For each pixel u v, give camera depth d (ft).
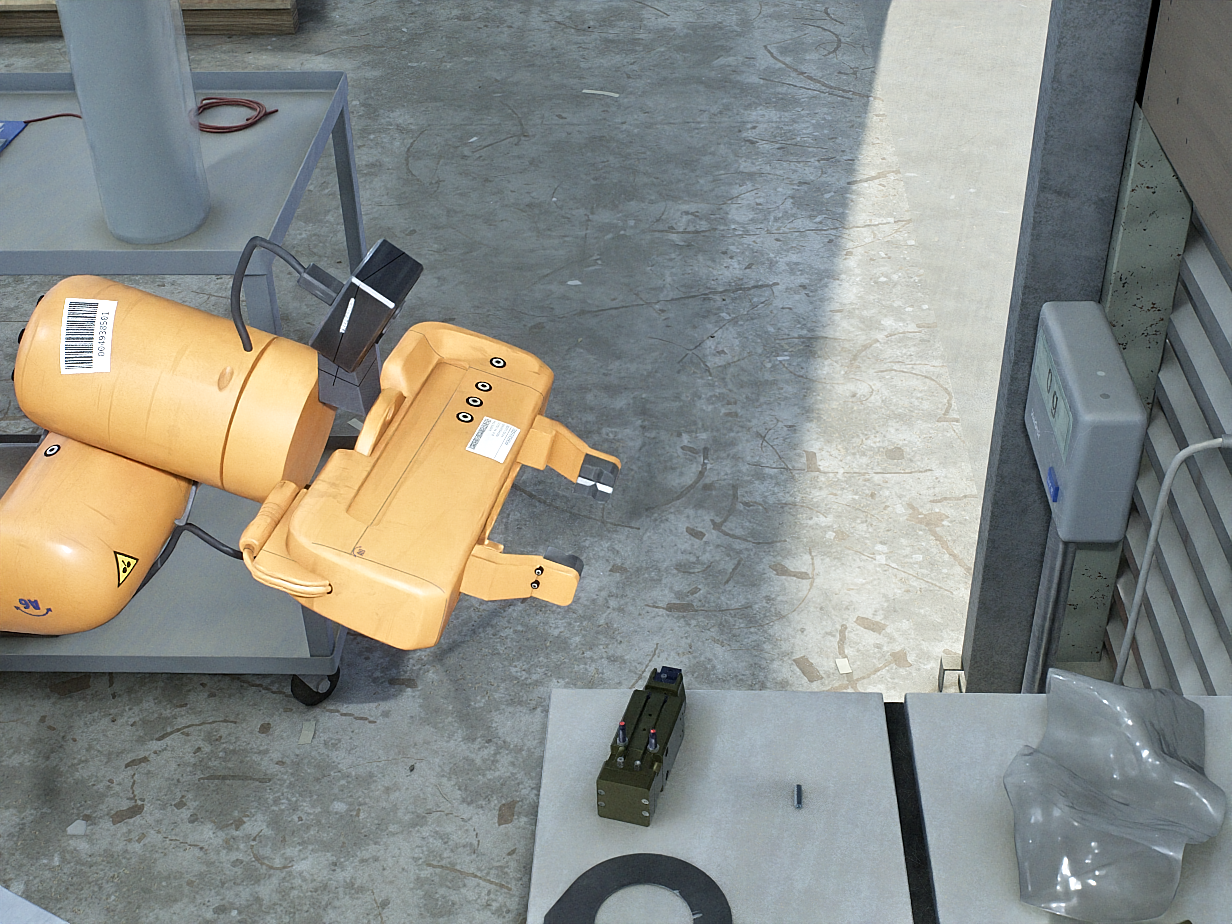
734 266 11.370
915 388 10.037
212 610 7.825
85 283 2.353
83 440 2.374
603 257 11.521
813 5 15.604
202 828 7.223
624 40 14.959
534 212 12.124
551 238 11.776
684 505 9.103
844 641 8.145
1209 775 4.077
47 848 7.147
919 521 8.937
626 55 14.654
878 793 4.052
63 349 2.290
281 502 2.231
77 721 7.795
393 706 7.833
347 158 7.862
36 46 15.158
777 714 4.287
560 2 15.824
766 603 8.398
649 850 3.917
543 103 13.801
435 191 12.452
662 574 8.609
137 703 7.889
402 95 14.010
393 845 7.119
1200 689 6.124
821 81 14.063
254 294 6.282
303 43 15.072
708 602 8.414
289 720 7.770
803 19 15.302
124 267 6.219
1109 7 5.725
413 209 12.208
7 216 6.660
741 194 12.296
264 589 7.947
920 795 4.048
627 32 15.124
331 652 7.405
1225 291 5.866
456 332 2.593
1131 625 4.194
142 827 7.236
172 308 2.360
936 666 7.981
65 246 6.431
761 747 4.190
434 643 2.166
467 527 2.227
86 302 2.320
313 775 7.472
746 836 3.947
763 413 9.846
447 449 2.362
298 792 7.388
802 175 12.543
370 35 15.204
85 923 6.807
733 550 8.763
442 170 12.757
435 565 2.141
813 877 3.839
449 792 7.368
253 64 14.671
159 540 2.511
